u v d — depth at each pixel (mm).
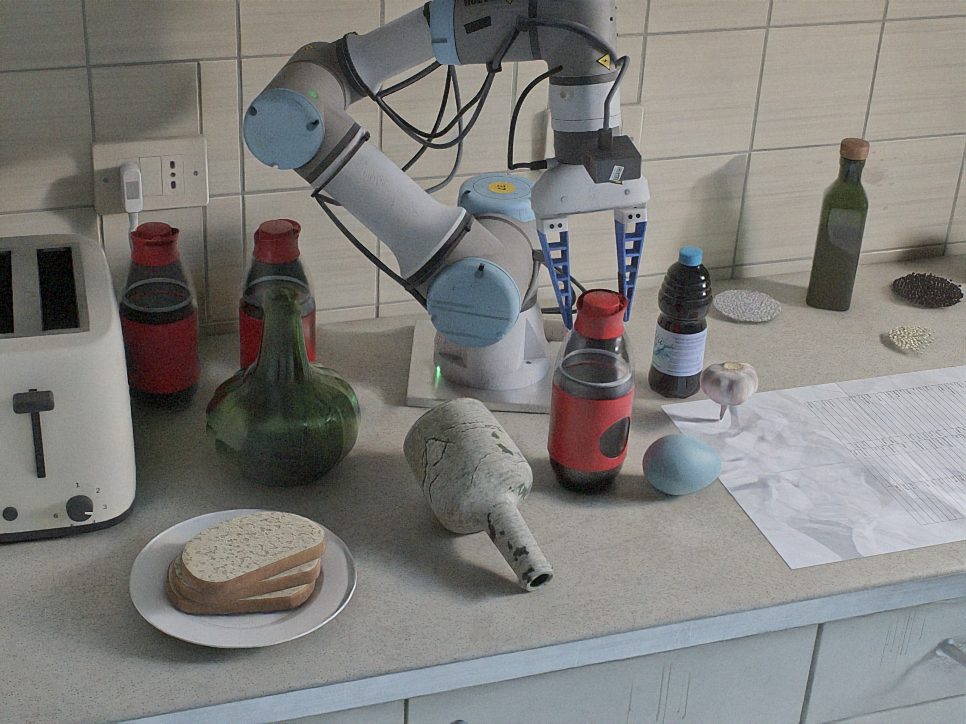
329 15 1655
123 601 1371
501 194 1630
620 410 1500
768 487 1573
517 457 1441
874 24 1869
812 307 1921
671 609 1398
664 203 1898
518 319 1676
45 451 1392
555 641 1357
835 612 1447
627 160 1355
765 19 1820
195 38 1622
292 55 1664
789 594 1425
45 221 1667
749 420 1683
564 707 1425
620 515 1520
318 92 1498
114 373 1396
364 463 1577
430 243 1514
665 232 1919
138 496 1509
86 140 1638
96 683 1279
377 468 1570
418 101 1734
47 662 1298
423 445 1454
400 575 1422
